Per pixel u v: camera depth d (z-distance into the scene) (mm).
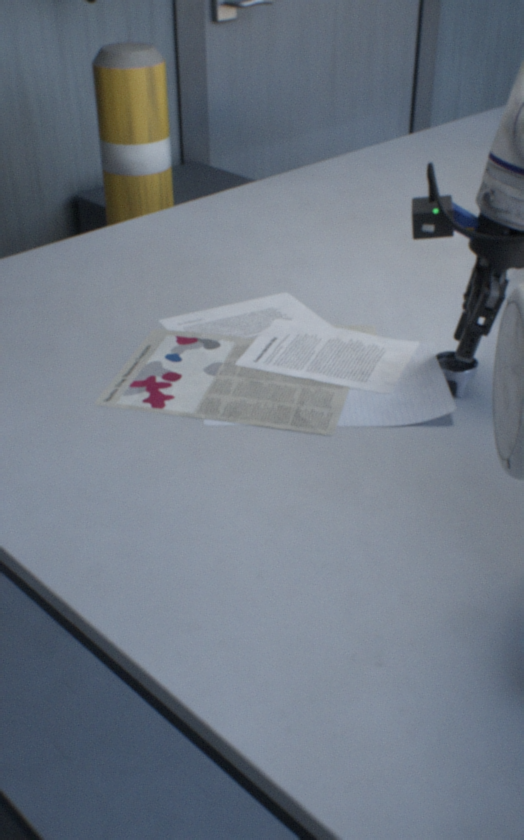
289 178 1893
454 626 826
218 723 736
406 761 706
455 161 1989
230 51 2512
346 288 1437
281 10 2584
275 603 851
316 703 753
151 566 894
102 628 824
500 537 930
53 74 2165
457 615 837
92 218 2301
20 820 1314
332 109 2882
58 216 2323
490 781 691
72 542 924
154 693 784
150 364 1230
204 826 1277
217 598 856
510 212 1024
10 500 982
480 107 3439
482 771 698
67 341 1288
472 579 877
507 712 745
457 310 1370
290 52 2668
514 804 675
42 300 1401
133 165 1840
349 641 811
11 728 1417
